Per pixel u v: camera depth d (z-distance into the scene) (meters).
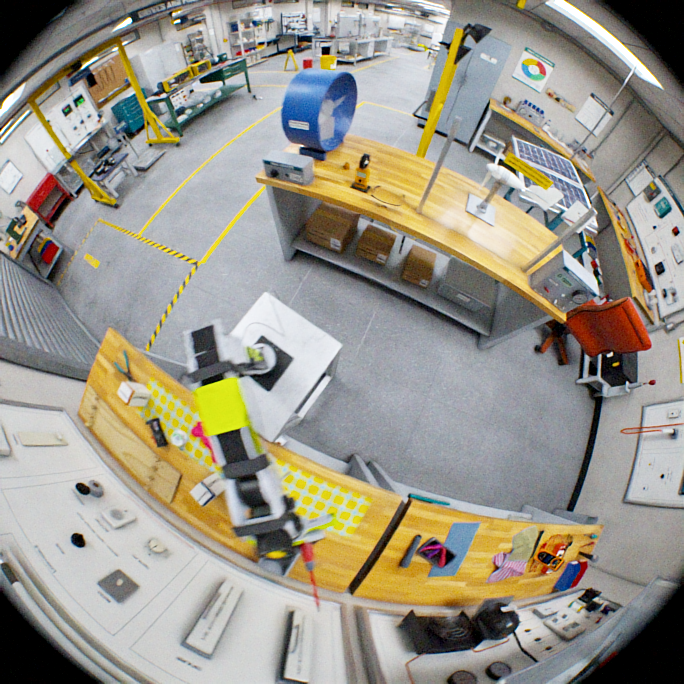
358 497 0.713
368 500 0.710
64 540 0.161
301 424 1.614
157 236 2.010
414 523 0.686
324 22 4.408
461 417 1.669
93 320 1.718
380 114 2.850
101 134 2.200
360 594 0.581
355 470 1.275
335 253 1.810
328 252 1.810
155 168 2.373
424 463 1.565
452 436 1.626
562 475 1.503
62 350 0.941
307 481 0.722
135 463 0.666
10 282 0.717
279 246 1.999
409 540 0.664
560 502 1.414
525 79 1.384
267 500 0.292
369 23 3.246
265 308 0.860
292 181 1.068
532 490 1.478
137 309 1.779
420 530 0.677
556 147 1.753
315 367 0.810
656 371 0.947
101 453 0.630
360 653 0.271
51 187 1.648
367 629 0.369
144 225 2.055
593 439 1.534
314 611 0.426
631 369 1.185
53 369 0.735
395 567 0.626
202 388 0.327
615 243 1.809
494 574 0.583
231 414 0.322
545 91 1.353
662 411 0.732
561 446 1.593
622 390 1.224
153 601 0.206
